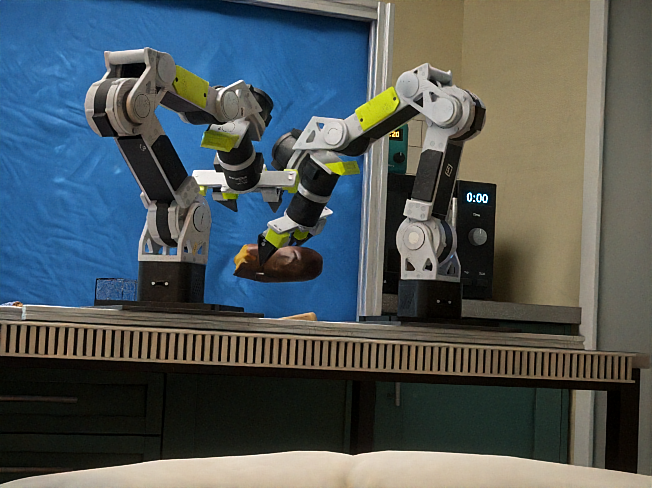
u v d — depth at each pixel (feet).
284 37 10.602
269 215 10.492
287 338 6.911
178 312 6.792
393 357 7.145
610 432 7.872
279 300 10.516
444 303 7.610
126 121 6.732
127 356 6.595
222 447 10.899
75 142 9.936
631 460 7.826
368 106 7.879
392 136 12.561
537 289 12.727
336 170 7.957
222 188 7.715
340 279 10.695
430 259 7.580
